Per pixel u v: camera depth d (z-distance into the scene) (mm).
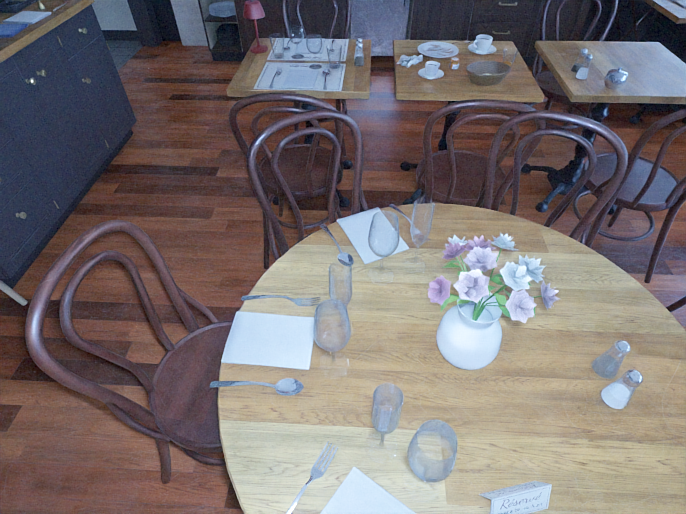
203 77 3800
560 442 837
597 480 788
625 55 2163
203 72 3875
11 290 1958
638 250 2258
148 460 1535
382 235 1248
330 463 812
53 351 1852
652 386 917
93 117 2567
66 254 948
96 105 2596
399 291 1105
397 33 3738
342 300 1086
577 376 935
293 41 2342
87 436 1596
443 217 1308
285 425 864
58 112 2277
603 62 2103
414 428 858
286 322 1035
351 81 1985
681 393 906
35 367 1798
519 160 1520
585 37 2621
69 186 2391
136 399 1696
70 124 2382
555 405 889
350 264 1164
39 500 1447
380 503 761
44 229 2207
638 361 959
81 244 980
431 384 924
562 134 1406
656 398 898
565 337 1005
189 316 1335
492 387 918
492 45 2238
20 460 1538
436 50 2222
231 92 1944
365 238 1239
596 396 902
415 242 1232
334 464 811
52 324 1951
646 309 1060
